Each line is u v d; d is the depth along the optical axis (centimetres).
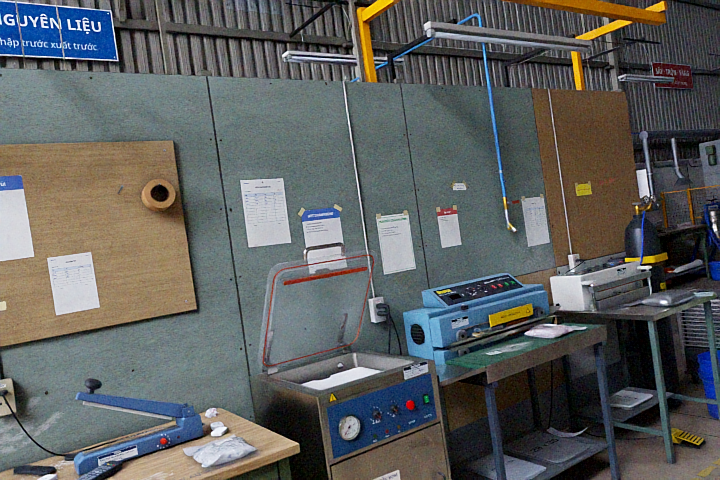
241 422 217.2
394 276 299.8
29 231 208.6
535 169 367.9
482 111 345.0
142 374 227.8
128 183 228.8
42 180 212.2
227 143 254.5
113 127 228.6
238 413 248.3
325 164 281.6
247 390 251.3
